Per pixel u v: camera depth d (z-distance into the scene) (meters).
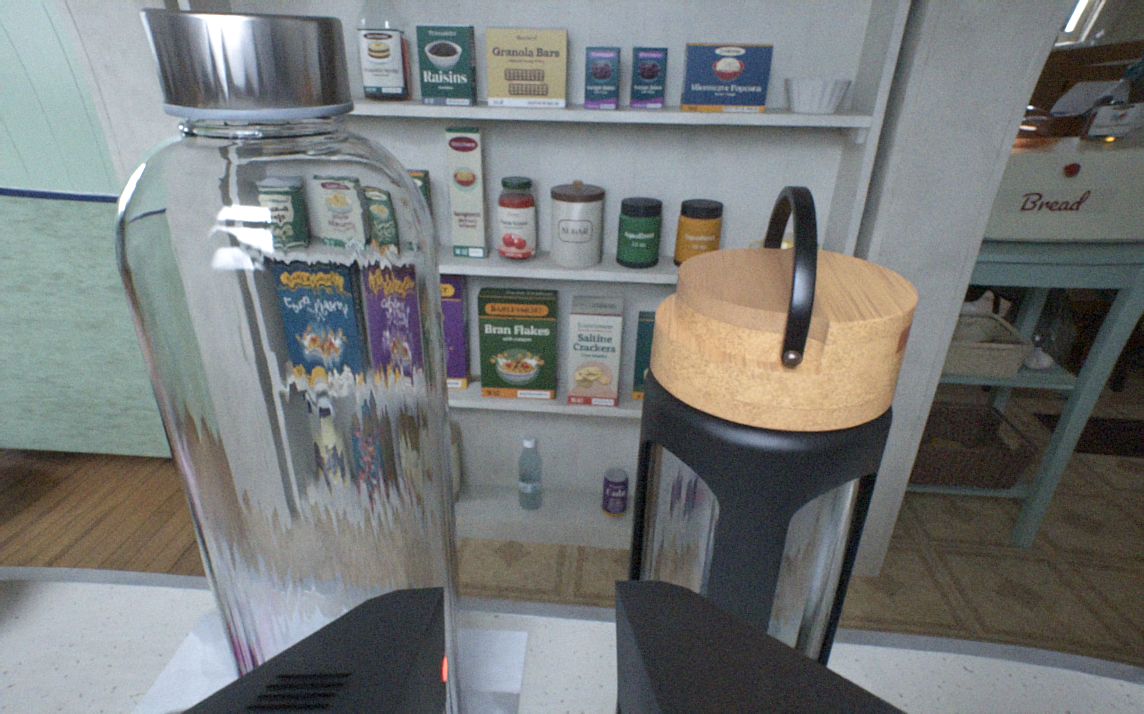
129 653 0.329
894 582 1.644
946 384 2.592
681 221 1.380
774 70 1.325
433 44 1.256
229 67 0.153
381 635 0.122
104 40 1.275
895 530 1.818
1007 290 2.056
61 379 1.804
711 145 1.397
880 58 1.198
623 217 1.385
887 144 1.250
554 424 1.738
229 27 0.150
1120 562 1.736
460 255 1.468
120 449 1.892
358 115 1.439
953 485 1.763
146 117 1.329
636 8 1.300
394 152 1.466
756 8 1.281
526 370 1.545
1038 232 1.473
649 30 1.314
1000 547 1.764
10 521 1.816
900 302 0.168
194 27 0.150
